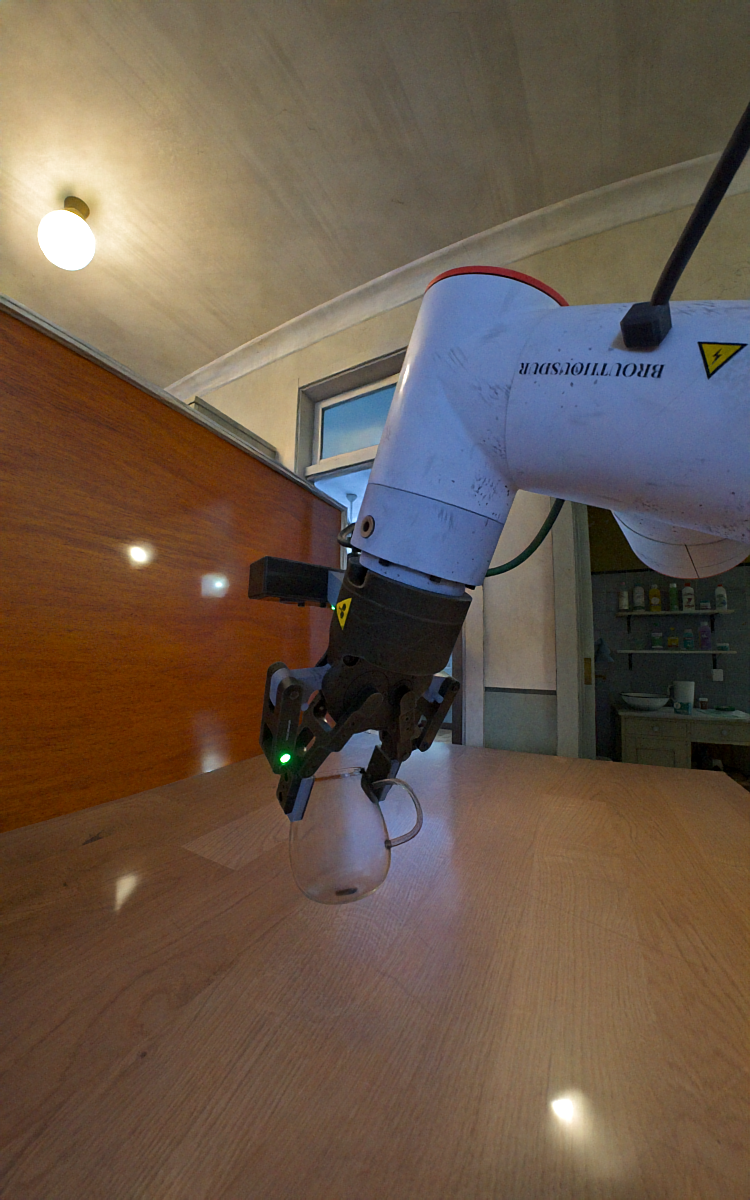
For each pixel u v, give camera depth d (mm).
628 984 320
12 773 583
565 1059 254
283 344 2084
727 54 794
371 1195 173
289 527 1257
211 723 956
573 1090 230
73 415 678
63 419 662
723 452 106
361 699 221
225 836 613
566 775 949
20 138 1033
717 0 701
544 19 791
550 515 226
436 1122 215
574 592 1290
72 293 1728
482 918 426
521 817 705
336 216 1429
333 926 411
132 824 635
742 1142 181
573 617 1285
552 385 135
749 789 2183
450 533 181
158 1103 217
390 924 416
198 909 429
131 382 772
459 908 445
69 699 669
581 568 1440
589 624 1410
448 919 425
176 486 882
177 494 884
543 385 137
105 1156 180
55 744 644
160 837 596
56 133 1042
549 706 1313
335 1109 223
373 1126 212
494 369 150
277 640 1191
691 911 415
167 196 1319
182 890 463
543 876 509
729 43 771
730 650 2537
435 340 169
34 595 624
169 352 2187
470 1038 277
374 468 201
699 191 1151
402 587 191
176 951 361
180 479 892
